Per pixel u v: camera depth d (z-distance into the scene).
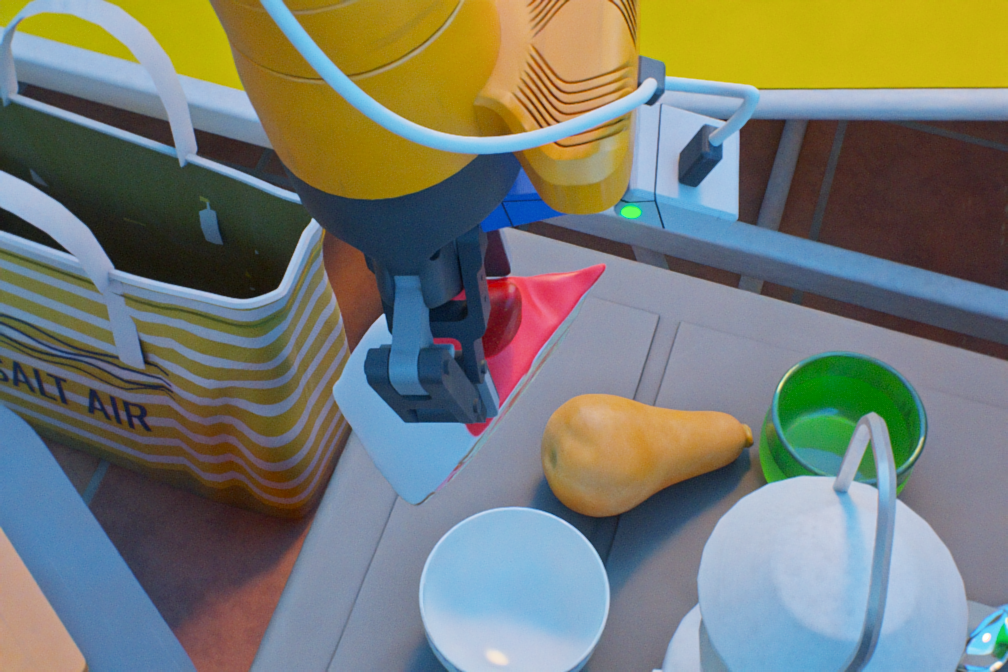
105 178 1.291
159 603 1.372
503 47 0.416
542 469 0.843
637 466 0.782
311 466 1.332
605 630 0.793
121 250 1.409
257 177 1.636
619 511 0.796
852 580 0.609
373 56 0.376
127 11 1.330
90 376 1.289
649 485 0.792
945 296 1.175
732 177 0.462
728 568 0.633
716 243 1.203
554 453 0.800
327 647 0.788
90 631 1.043
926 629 0.613
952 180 1.650
